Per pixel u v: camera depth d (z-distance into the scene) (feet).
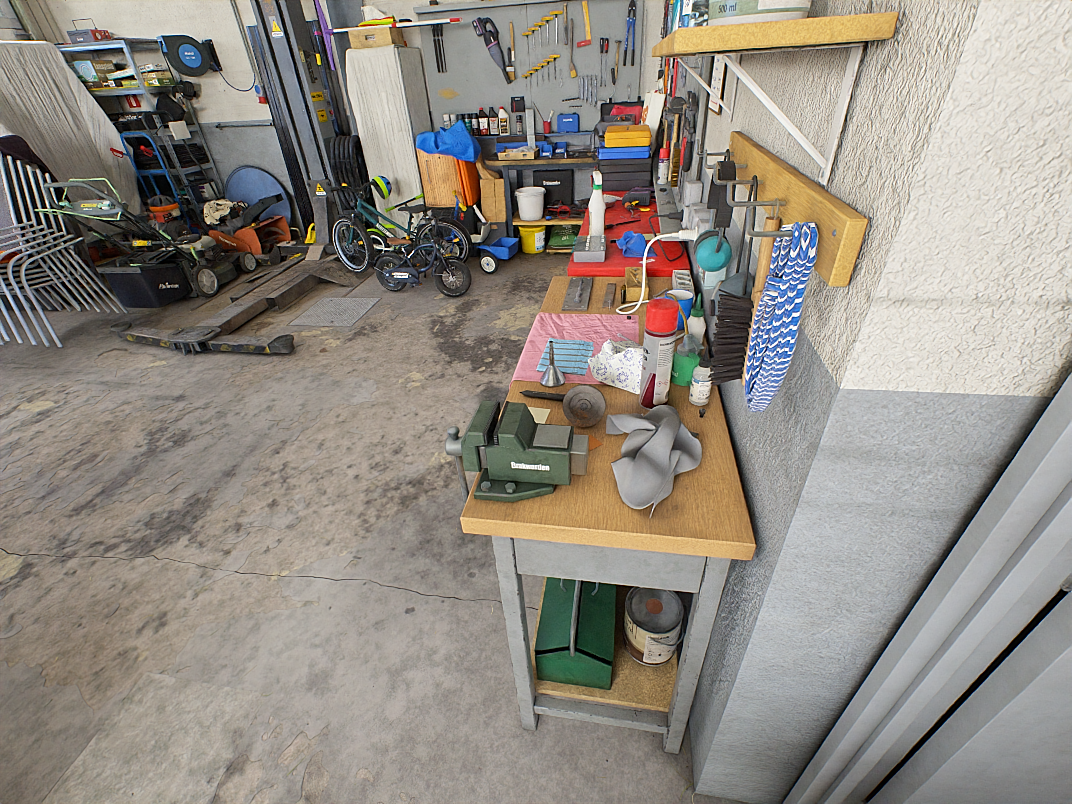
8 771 4.467
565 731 4.489
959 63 1.206
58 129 15.081
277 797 4.193
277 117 16.476
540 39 14.187
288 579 6.027
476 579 5.881
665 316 3.101
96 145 15.981
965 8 1.192
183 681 5.062
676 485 2.897
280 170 17.769
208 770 4.388
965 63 1.204
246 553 6.398
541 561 3.066
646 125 9.292
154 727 4.711
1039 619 2.907
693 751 4.211
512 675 4.929
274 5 13.072
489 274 14.605
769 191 2.506
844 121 1.841
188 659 5.251
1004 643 2.105
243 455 8.096
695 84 5.544
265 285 13.762
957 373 1.655
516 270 14.765
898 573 2.236
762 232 1.874
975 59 1.197
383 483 7.362
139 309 13.797
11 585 6.187
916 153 1.367
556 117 15.283
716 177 2.658
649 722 4.105
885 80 1.555
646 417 3.313
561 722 4.553
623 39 13.899
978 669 2.235
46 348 11.981
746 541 2.538
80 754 4.553
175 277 13.374
